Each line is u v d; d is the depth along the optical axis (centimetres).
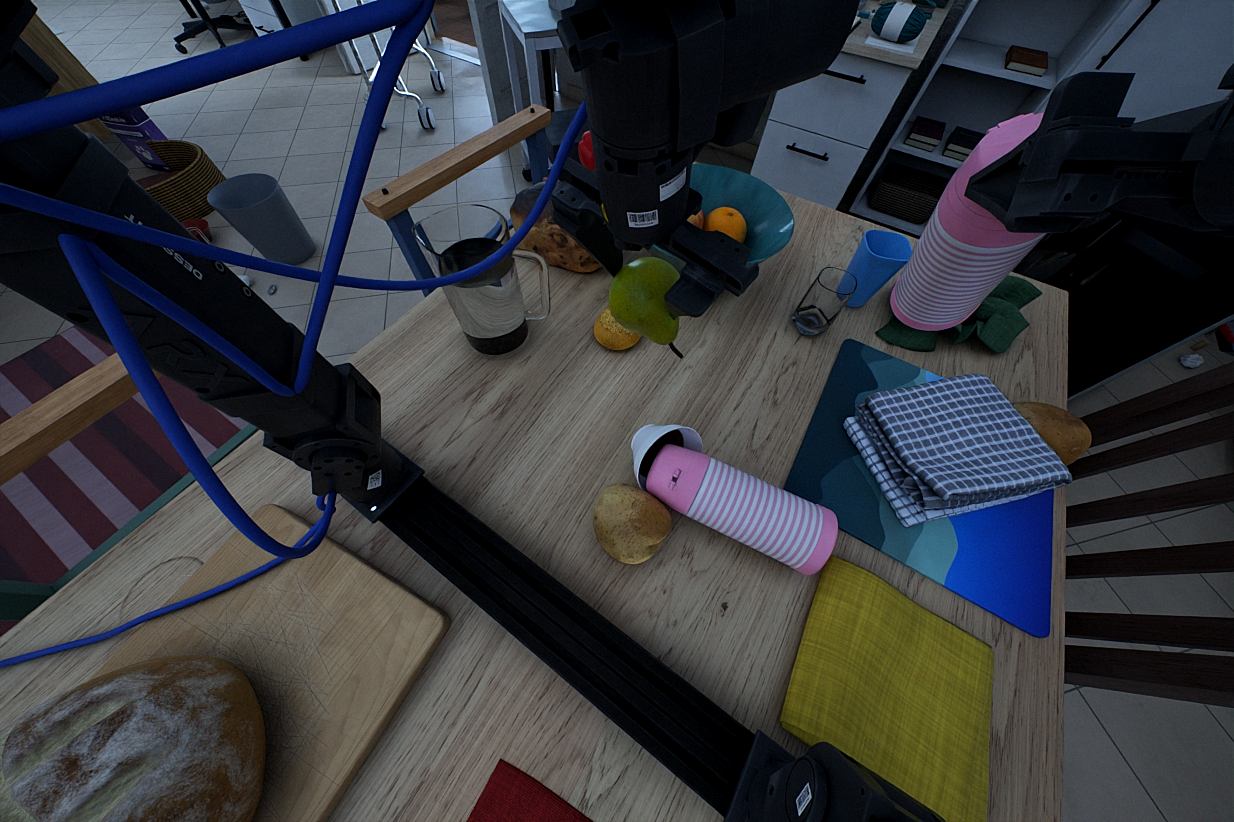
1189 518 124.5
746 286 24.4
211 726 27.1
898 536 43.3
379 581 37.8
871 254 53.5
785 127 149.5
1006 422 43.2
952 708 35.3
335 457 29.7
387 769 32.5
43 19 301.6
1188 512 125.5
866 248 54.2
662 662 37.0
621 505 38.6
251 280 165.5
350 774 31.1
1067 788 90.3
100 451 124.1
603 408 51.1
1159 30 115.0
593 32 16.5
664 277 32.2
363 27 12.3
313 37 12.0
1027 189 17.7
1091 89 16.3
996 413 43.8
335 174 207.3
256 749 28.7
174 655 34.3
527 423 49.6
